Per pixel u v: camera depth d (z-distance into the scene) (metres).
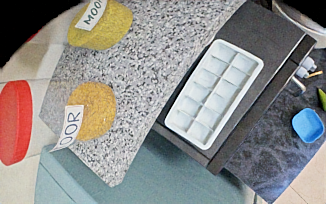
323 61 0.429
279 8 0.298
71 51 0.249
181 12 0.176
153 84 0.233
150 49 0.213
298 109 0.549
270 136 0.624
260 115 0.392
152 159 0.626
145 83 0.235
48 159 0.387
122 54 0.227
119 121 0.269
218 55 0.362
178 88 0.429
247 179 0.708
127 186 0.463
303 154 0.599
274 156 0.643
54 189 0.412
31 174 0.443
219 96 0.402
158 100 0.242
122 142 0.280
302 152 0.598
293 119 0.534
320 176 1.295
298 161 0.615
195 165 0.781
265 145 0.642
